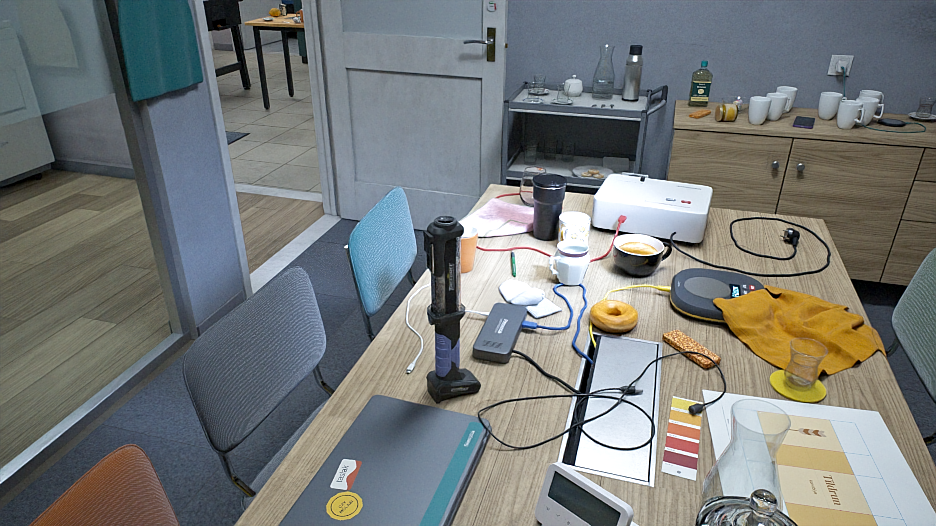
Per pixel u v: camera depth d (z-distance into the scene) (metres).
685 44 3.038
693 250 1.752
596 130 3.328
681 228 1.749
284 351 1.467
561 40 3.186
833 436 1.122
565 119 3.348
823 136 2.640
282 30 5.574
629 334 1.396
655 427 1.139
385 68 3.278
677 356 1.326
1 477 1.969
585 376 1.485
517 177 3.089
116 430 2.212
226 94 6.428
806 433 1.128
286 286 1.477
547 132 3.405
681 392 1.225
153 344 2.655
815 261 1.697
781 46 2.931
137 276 3.159
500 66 3.087
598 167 3.170
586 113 2.865
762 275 1.623
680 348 1.334
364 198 3.653
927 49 2.785
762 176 2.777
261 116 5.723
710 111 2.899
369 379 1.257
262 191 4.149
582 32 3.142
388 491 0.981
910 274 2.782
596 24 3.109
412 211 3.589
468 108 3.243
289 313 1.482
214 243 2.691
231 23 6.238
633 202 1.780
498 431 1.130
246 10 8.477
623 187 1.880
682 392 1.225
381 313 2.867
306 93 6.485
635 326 1.423
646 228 1.786
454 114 3.280
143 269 3.222
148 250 3.406
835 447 1.099
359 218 3.723
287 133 5.273
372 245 1.768
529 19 3.186
